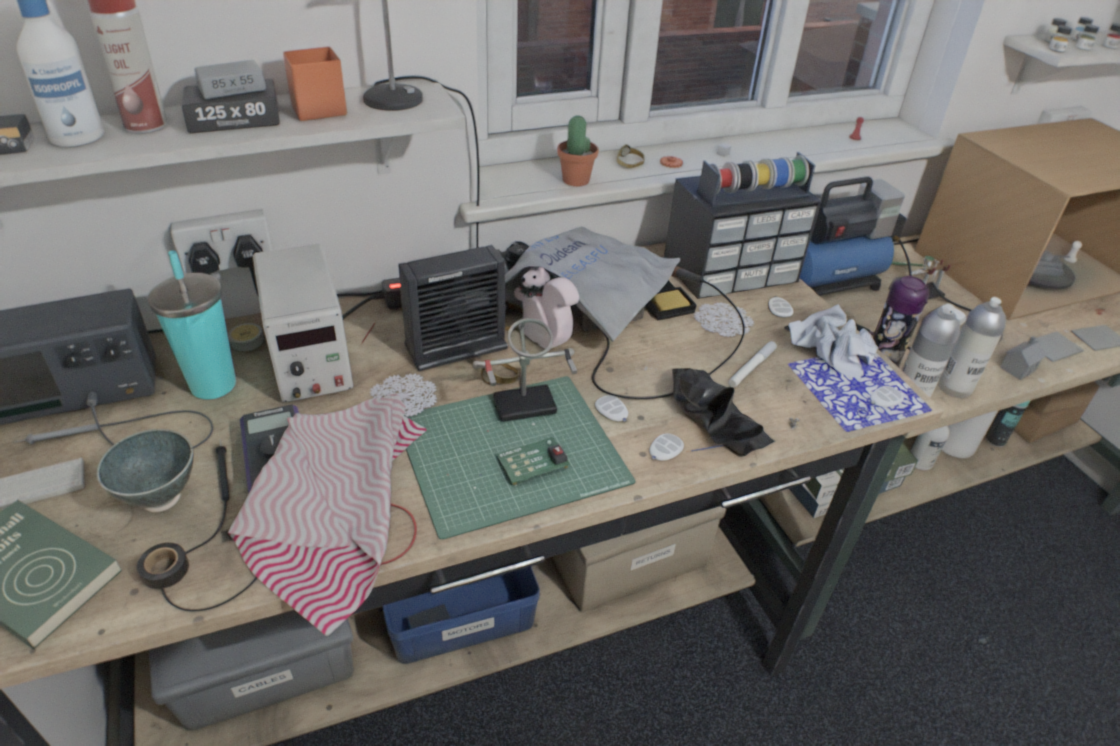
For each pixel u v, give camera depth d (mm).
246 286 1354
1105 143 1669
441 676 1602
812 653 1895
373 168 1308
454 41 1227
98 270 1237
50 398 1125
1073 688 1838
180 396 1199
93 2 937
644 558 1702
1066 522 2252
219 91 1041
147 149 1010
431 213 1402
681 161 1573
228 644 1443
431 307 1220
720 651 1891
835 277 1633
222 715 1485
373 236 1387
